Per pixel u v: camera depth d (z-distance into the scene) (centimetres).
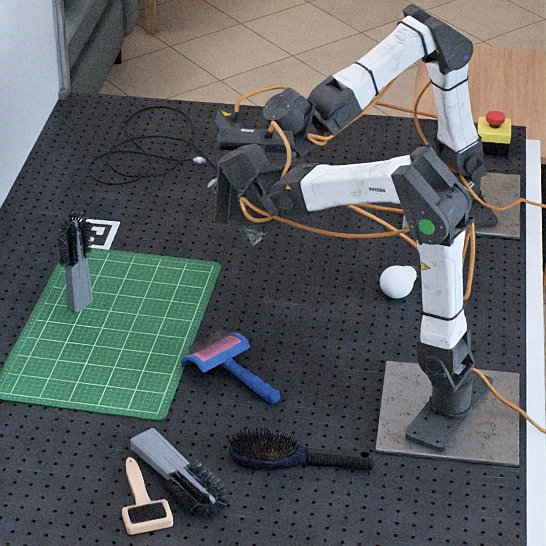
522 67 404.8
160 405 237.6
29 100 298.2
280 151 241.3
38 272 267.8
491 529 216.0
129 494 221.7
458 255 218.6
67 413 236.3
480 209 282.4
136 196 288.8
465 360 233.4
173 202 287.2
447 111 268.4
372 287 264.8
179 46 510.0
